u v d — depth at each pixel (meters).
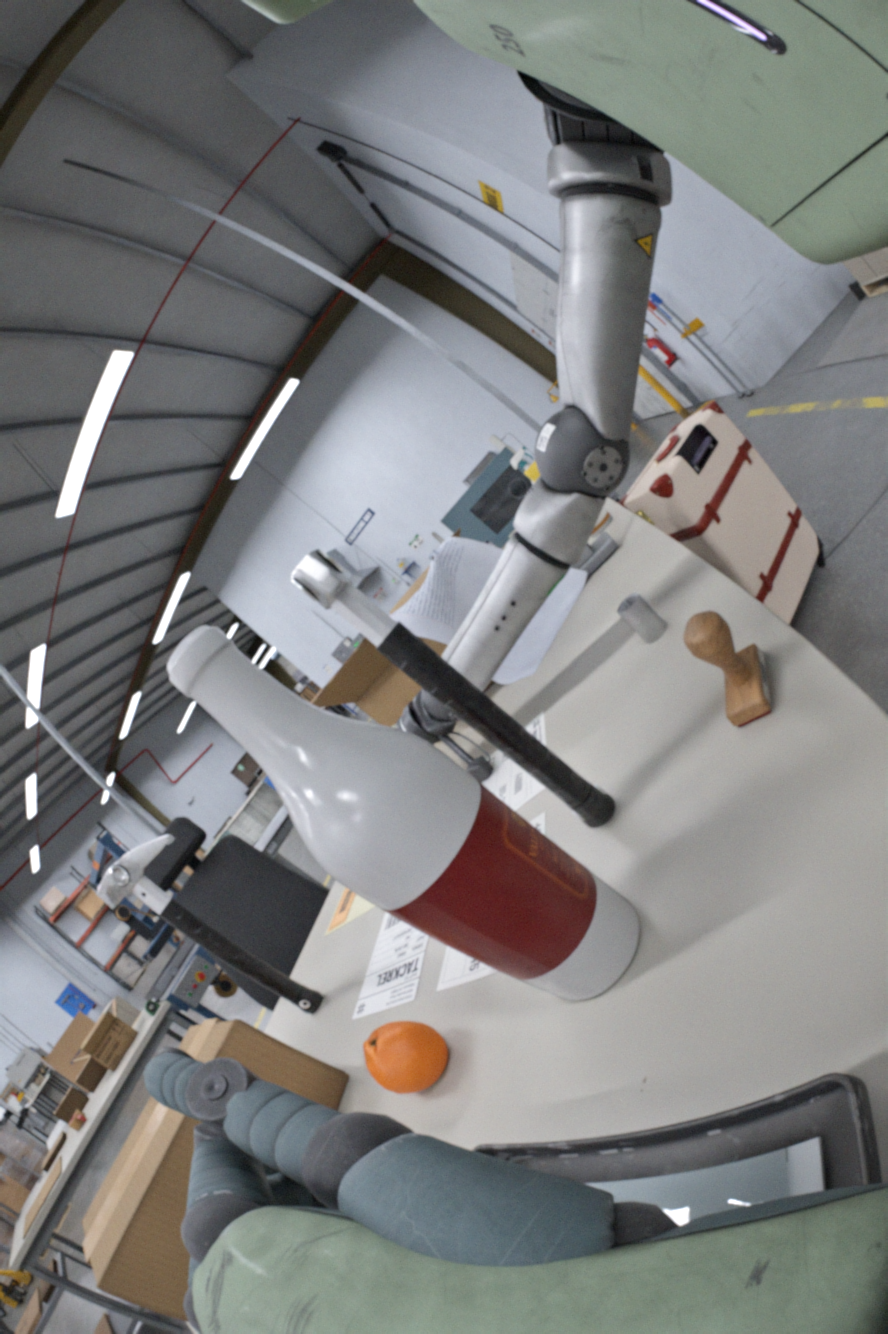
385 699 0.876
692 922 0.192
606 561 0.760
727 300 2.768
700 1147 0.087
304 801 0.185
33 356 3.858
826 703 0.206
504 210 3.473
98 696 13.299
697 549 1.273
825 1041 0.088
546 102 0.163
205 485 11.117
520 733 0.304
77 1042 3.395
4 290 2.688
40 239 2.558
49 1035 8.742
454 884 0.180
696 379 4.142
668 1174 0.085
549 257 4.001
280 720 0.192
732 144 0.093
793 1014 0.109
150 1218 0.100
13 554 6.073
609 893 0.220
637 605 0.430
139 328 5.228
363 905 0.562
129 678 14.708
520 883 0.189
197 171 3.434
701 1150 0.086
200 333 6.536
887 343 1.457
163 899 0.405
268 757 0.191
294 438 10.557
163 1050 0.072
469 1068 0.219
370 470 10.559
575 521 0.420
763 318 2.738
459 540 0.802
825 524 1.442
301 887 1.033
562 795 0.313
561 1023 0.203
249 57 1.985
